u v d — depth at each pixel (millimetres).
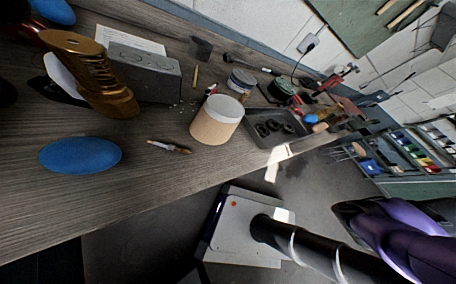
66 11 236
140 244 701
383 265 330
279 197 1315
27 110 165
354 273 351
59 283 466
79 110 192
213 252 705
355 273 349
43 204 133
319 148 2331
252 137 335
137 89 219
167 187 192
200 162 238
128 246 677
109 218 149
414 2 573
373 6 528
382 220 229
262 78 607
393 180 2427
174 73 206
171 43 403
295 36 582
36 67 195
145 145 209
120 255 650
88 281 571
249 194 997
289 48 639
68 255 533
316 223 1362
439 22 794
